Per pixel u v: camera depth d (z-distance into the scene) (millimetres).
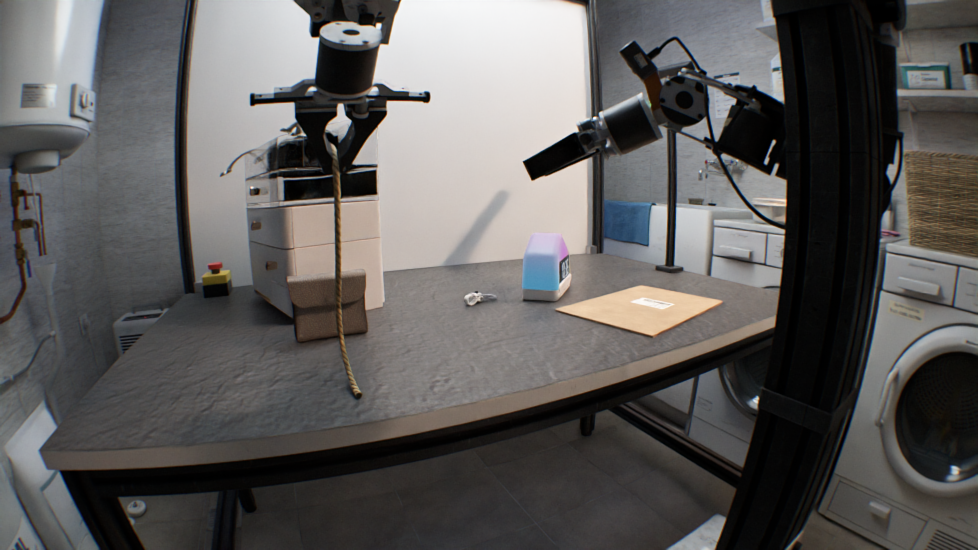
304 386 477
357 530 1081
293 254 693
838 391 218
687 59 1918
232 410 404
